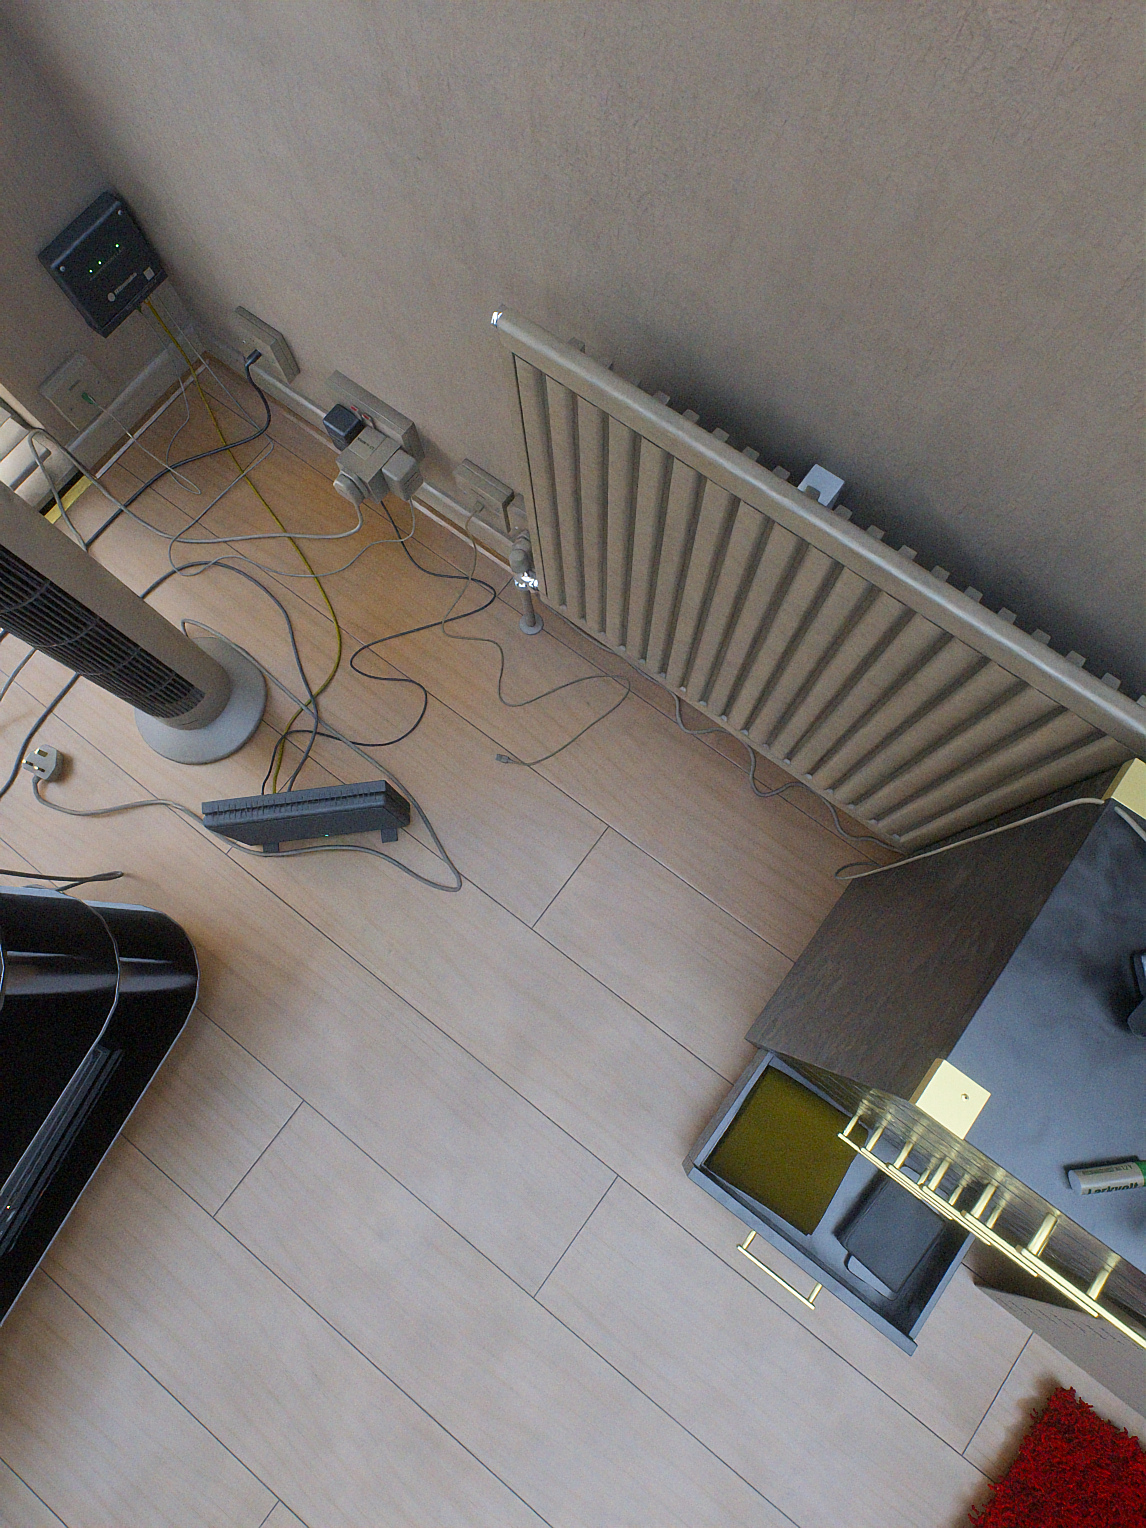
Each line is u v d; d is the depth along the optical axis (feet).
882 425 2.220
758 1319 3.891
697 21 1.662
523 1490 3.762
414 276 3.065
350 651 4.694
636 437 2.452
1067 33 1.313
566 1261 3.967
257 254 3.727
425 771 4.526
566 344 2.358
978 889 2.459
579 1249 3.978
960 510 2.292
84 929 3.414
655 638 3.574
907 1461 3.748
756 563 2.602
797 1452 3.767
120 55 3.104
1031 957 1.947
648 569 3.078
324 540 4.853
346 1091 4.166
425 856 4.421
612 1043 4.184
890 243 1.786
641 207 2.134
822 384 2.236
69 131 3.845
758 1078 3.774
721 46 1.672
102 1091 3.929
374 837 4.452
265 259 3.717
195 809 4.512
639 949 4.284
